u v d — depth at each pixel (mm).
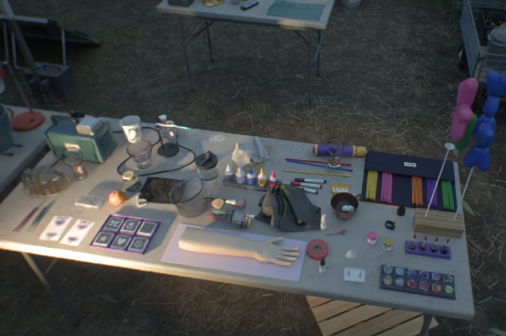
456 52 4310
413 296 1493
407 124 3415
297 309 2230
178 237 1630
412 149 3196
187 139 2045
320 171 1925
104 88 3597
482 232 2652
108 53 4010
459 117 1256
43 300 2207
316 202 1790
